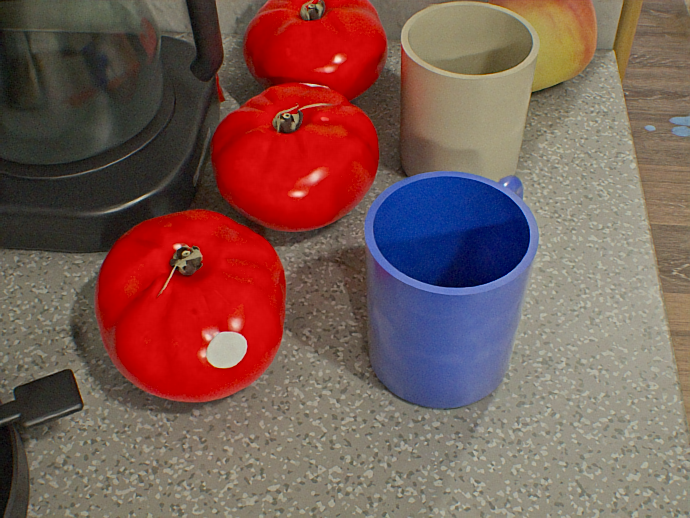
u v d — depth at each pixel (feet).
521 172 1.963
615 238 1.825
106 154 1.824
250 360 1.459
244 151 1.702
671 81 7.115
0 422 1.399
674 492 1.441
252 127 1.744
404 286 1.345
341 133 1.740
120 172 1.802
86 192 1.764
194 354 1.423
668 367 1.607
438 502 1.438
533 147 2.018
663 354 1.627
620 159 1.987
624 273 1.760
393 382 1.548
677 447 1.496
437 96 1.727
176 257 1.519
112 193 1.761
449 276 1.664
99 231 1.765
